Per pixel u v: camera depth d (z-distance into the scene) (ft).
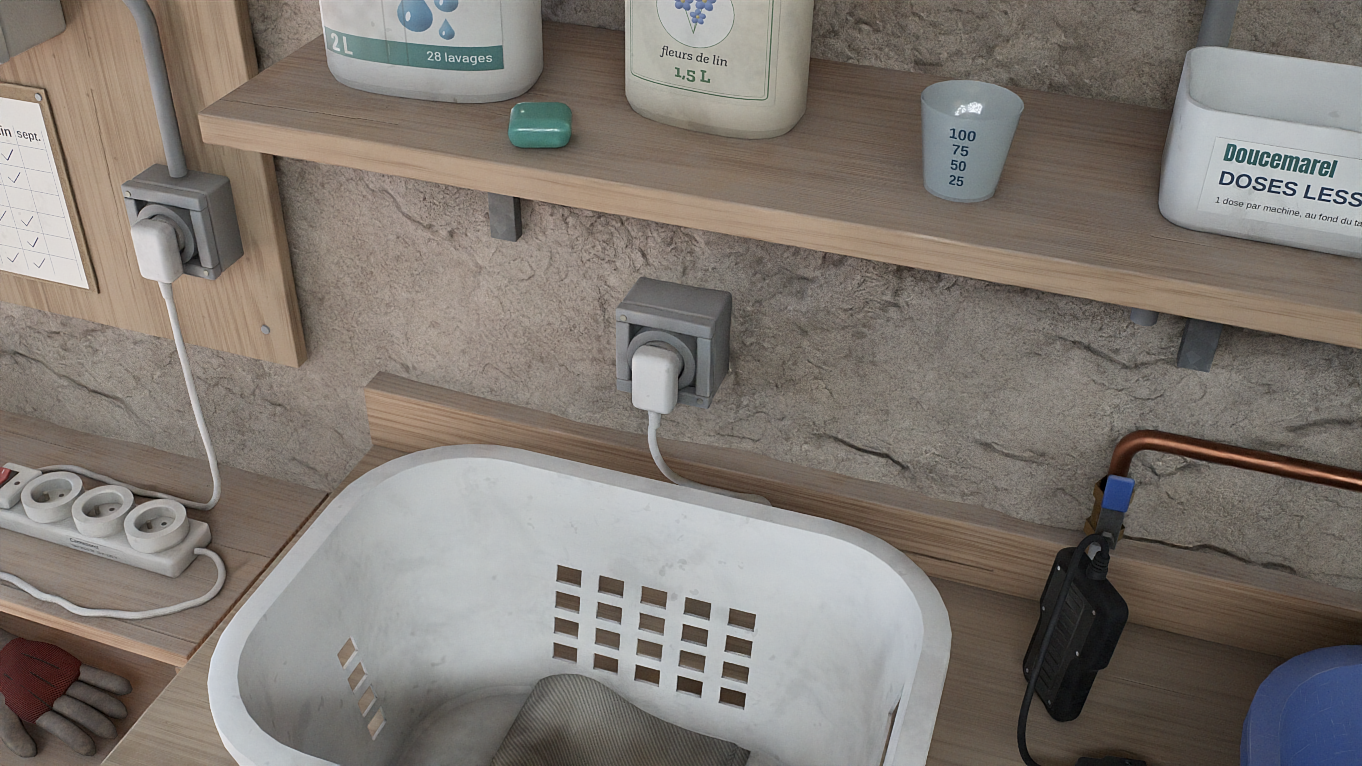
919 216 2.480
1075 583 3.243
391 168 2.725
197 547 4.301
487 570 3.301
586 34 3.227
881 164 2.660
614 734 3.256
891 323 3.518
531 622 3.344
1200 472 3.433
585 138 2.734
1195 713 3.414
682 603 3.178
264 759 2.441
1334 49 2.773
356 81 2.896
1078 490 3.573
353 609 3.047
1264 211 2.376
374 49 2.828
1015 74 3.029
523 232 3.724
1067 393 3.443
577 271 3.734
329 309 4.147
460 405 4.082
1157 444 3.302
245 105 2.846
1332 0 2.726
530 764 3.111
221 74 3.654
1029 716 3.400
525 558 3.275
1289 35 2.789
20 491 4.392
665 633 3.227
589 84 2.969
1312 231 2.368
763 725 3.235
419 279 3.965
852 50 3.131
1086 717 3.399
